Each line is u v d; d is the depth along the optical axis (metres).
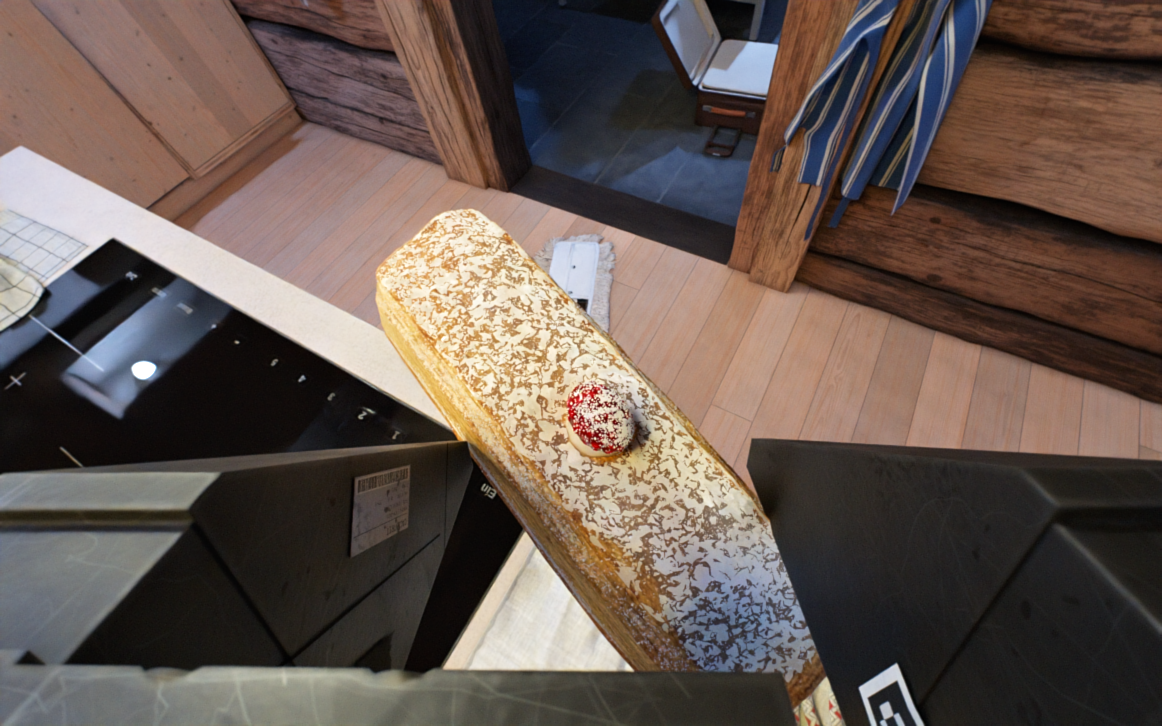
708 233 1.825
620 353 0.137
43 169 0.827
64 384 0.577
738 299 1.659
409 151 2.238
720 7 2.709
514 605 0.406
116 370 0.581
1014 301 1.310
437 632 0.402
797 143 1.206
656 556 0.114
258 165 2.338
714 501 0.119
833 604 0.087
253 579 0.055
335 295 1.846
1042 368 1.426
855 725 0.080
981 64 0.954
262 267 1.965
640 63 2.488
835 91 1.066
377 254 1.941
